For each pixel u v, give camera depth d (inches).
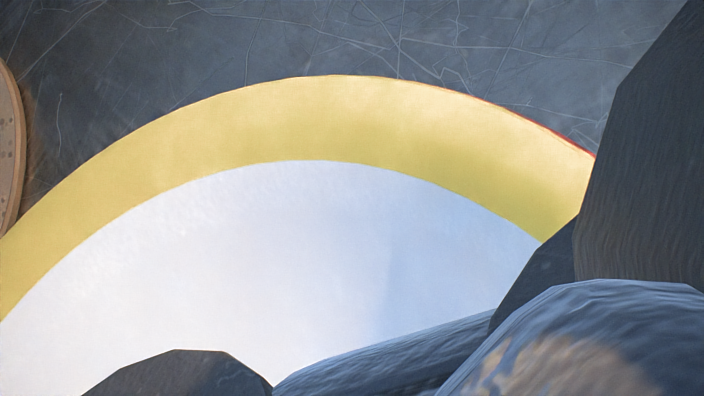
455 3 10.56
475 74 10.25
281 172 8.80
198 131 9.17
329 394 2.18
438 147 7.81
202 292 9.73
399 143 8.03
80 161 13.15
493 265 7.80
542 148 7.32
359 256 8.80
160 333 10.02
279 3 11.88
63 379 10.32
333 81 8.48
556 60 9.80
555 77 9.77
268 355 9.82
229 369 2.36
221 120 9.05
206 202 9.28
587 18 9.72
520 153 7.40
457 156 7.70
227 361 2.37
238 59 12.04
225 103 9.07
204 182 9.21
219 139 9.05
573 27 9.78
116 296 9.97
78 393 10.34
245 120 8.90
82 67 13.52
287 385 2.29
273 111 8.75
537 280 2.07
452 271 8.20
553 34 9.88
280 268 9.30
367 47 11.05
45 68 13.93
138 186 9.52
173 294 9.82
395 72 10.78
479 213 7.67
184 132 9.26
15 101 13.93
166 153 9.35
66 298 10.07
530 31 10.02
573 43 9.74
